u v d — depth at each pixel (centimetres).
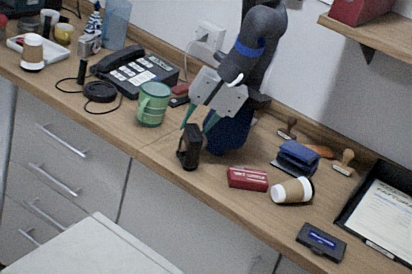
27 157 182.9
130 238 64.4
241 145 159.9
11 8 202.8
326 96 181.9
